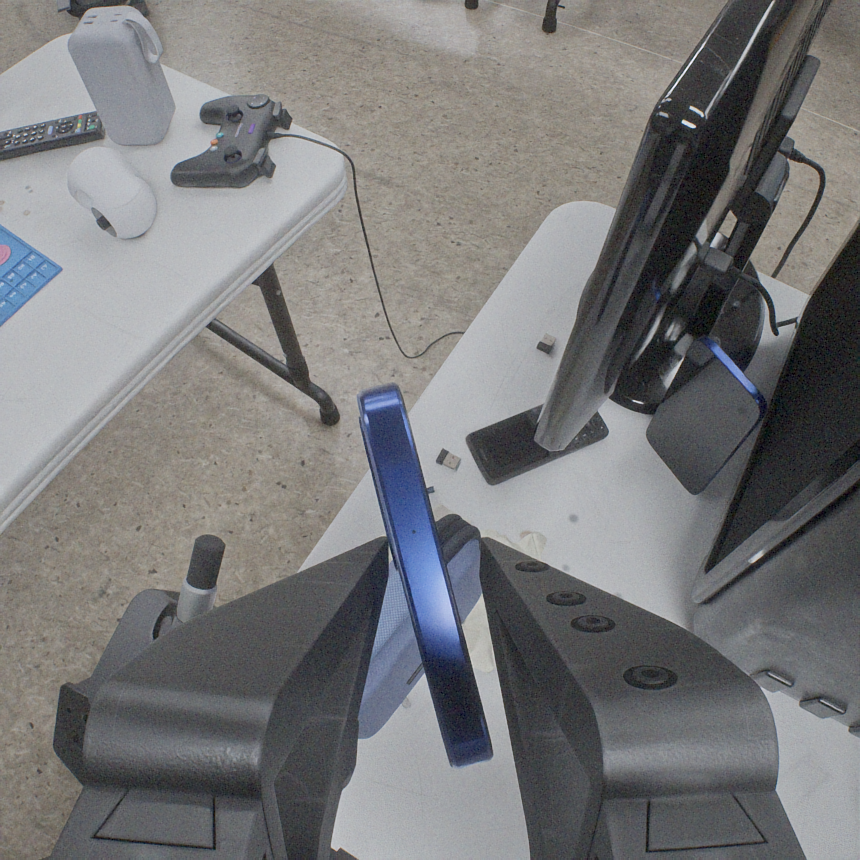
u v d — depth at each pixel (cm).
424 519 12.1
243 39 199.6
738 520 51.6
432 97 183.5
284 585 10.6
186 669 7.4
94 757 6.5
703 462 56.7
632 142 174.4
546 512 60.7
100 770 6.5
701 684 7.2
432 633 11.9
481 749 11.9
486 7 206.1
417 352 143.2
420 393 138.5
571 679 7.7
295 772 9.9
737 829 6.2
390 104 182.2
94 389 67.2
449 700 11.8
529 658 9.9
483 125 177.5
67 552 122.9
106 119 80.4
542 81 186.9
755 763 6.6
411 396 138.2
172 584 120.2
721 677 7.3
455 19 202.7
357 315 147.9
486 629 54.5
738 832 6.2
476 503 61.2
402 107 181.5
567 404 46.8
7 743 106.3
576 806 9.5
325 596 10.2
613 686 7.3
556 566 58.4
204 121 85.2
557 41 196.8
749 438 63.9
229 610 9.4
